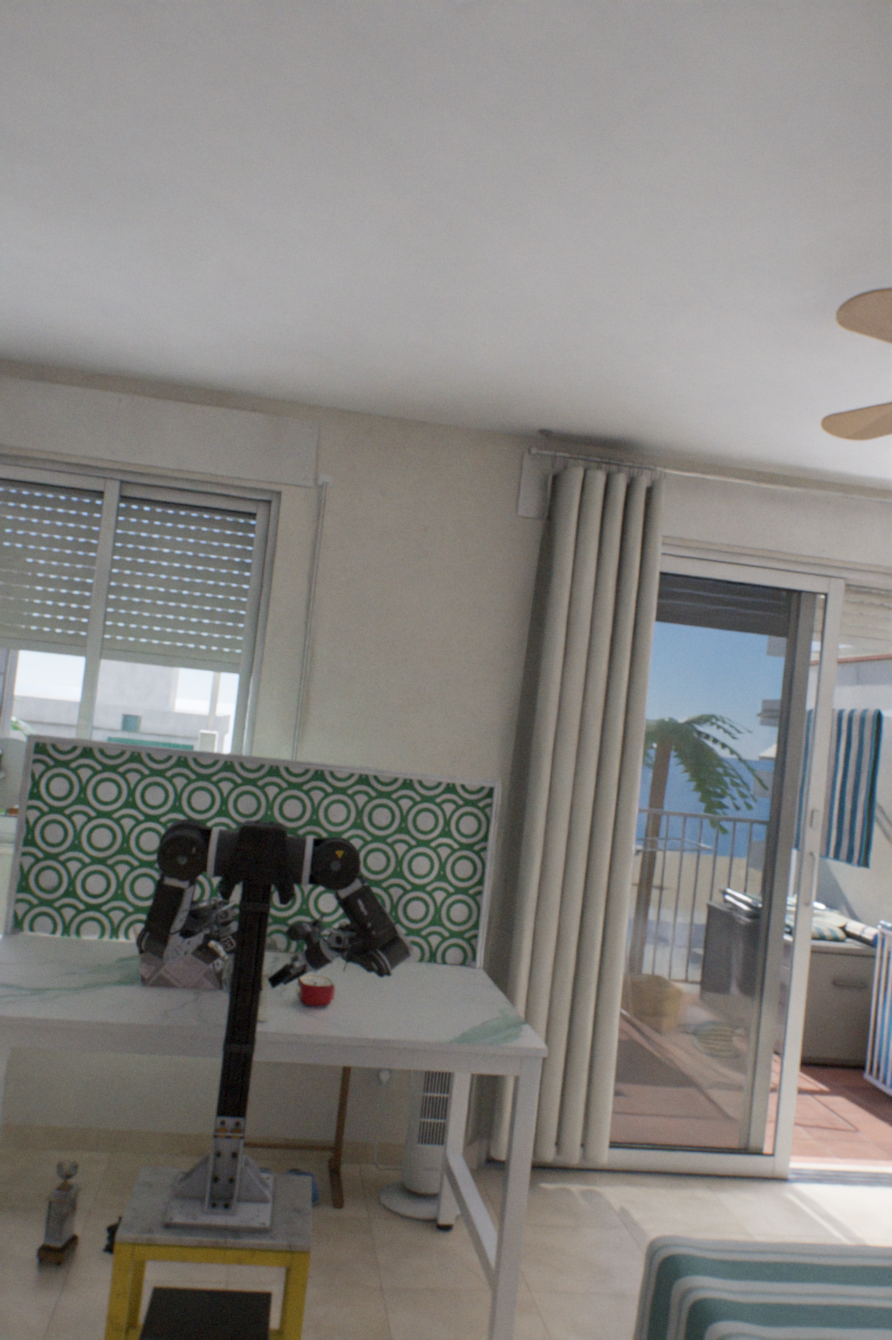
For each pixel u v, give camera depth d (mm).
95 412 3657
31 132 2108
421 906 3391
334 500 3782
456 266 2513
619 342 2880
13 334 3357
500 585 3863
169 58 1814
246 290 2796
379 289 2697
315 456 3763
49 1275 2830
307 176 2165
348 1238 3203
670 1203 3693
